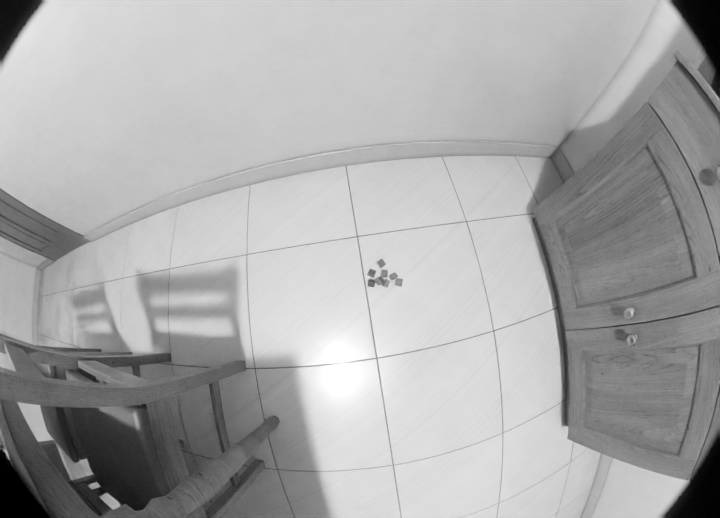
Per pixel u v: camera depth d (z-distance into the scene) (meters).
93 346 0.663
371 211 0.809
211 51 0.329
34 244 0.537
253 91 0.485
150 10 0.148
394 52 0.436
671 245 0.170
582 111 0.541
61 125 0.219
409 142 0.790
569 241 0.540
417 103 0.613
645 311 0.247
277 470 0.545
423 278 0.731
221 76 0.407
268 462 0.553
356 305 0.715
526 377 0.605
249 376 0.654
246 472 0.459
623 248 0.327
